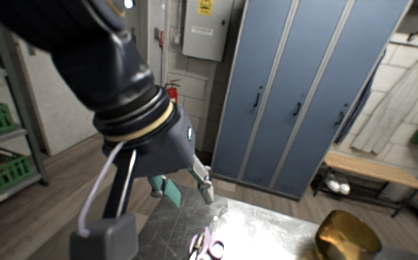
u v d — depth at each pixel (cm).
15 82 97.1
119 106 11.0
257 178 159.2
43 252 92.6
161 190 20.8
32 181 118.9
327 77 115.1
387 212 169.9
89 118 193.4
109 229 8.1
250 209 39.1
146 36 286.4
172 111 14.2
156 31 299.8
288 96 125.1
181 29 165.0
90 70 9.8
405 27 129.3
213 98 185.2
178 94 192.3
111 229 8.2
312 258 31.3
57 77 148.0
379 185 184.3
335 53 108.9
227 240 31.6
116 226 8.5
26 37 8.3
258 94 128.2
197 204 37.8
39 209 113.4
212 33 149.5
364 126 160.0
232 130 145.4
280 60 117.0
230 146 151.9
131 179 11.1
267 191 163.9
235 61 123.4
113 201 10.0
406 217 168.1
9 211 108.9
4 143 137.2
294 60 115.2
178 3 156.7
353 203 173.5
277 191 160.3
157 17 300.7
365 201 179.7
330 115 124.1
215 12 142.8
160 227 31.6
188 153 14.8
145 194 139.2
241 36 116.3
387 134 158.1
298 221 38.3
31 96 134.4
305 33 108.1
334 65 111.6
